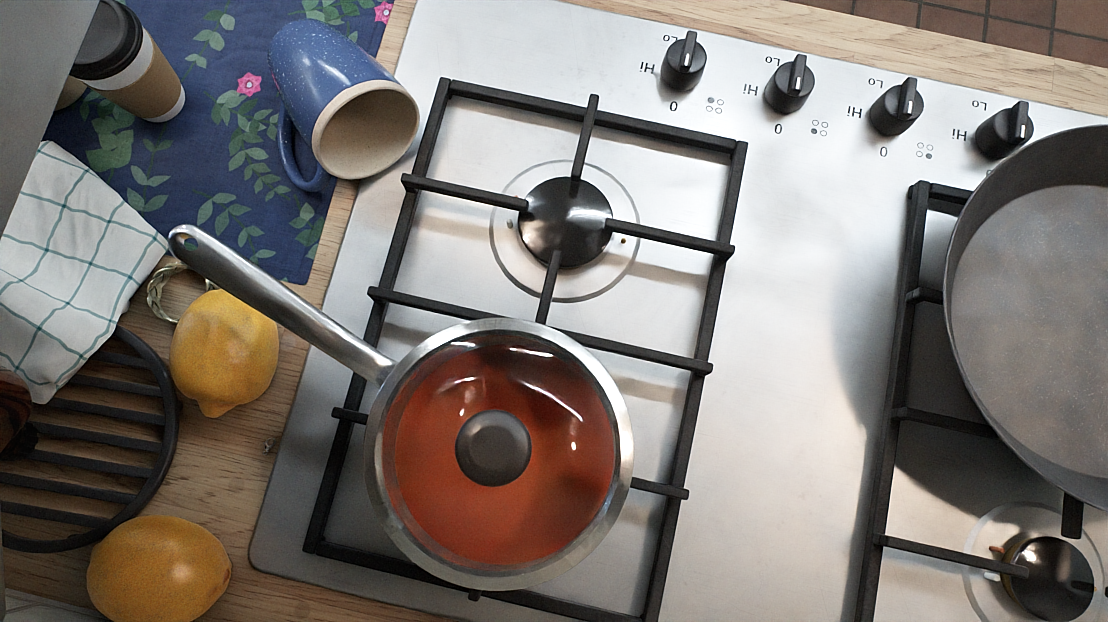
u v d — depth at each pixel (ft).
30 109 0.950
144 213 1.991
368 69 1.777
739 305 1.916
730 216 1.906
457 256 1.942
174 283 1.952
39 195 1.899
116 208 1.924
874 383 1.872
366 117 2.021
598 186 1.973
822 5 5.503
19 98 0.928
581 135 1.869
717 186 1.987
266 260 1.963
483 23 2.092
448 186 1.837
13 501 1.829
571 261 1.861
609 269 1.924
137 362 1.848
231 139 2.039
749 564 1.777
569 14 2.099
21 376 1.773
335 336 1.493
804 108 2.038
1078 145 1.734
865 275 1.934
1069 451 1.684
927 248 1.951
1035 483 1.819
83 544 1.752
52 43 0.961
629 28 2.090
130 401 1.884
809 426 1.849
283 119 1.994
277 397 1.888
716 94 2.046
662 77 2.034
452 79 1.991
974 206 1.698
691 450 1.835
